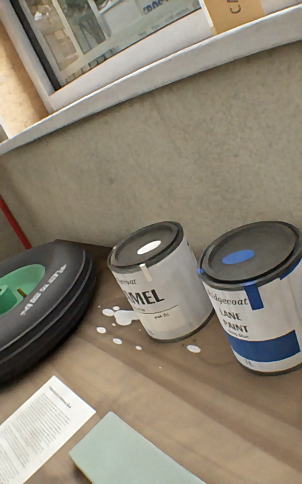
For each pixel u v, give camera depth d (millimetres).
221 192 543
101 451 359
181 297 462
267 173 462
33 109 1018
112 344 544
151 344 506
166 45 617
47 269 665
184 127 515
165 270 443
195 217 624
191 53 376
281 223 378
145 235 512
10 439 455
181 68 398
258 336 349
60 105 974
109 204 807
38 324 547
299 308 338
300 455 287
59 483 365
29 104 1009
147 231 518
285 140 414
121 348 527
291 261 317
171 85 482
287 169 437
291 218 478
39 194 1070
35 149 904
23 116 1002
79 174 820
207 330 480
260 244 368
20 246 1433
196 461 327
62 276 614
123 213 787
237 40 330
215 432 347
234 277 332
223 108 448
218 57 357
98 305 659
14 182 1168
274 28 297
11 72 962
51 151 849
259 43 317
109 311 624
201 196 580
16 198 1252
